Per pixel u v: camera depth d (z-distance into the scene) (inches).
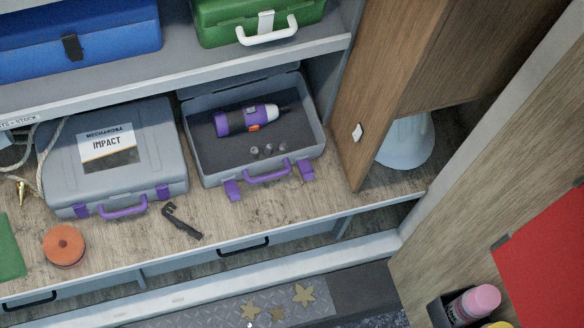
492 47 41.36
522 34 40.77
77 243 58.03
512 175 42.01
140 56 49.43
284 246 71.66
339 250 71.64
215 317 71.60
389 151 61.22
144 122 57.77
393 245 71.77
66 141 57.34
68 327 69.65
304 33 49.89
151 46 48.59
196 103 61.04
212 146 61.85
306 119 62.50
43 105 47.52
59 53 46.80
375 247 71.72
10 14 44.33
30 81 48.94
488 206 46.12
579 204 30.69
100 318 69.87
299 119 62.50
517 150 40.66
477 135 49.92
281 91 63.19
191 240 60.18
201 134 62.13
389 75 45.41
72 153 57.21
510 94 44.20
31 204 61.00
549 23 40.34
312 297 72.01
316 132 61.28
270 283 71.28
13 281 59.27
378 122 49.76
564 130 35.75
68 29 44.61
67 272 59.47
